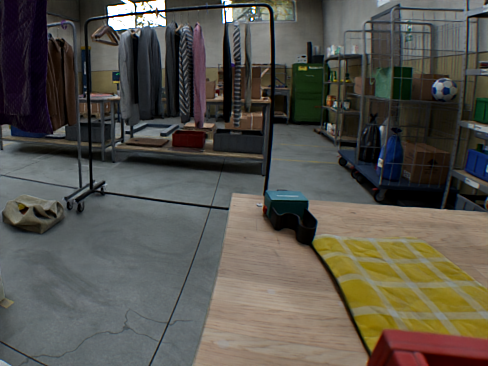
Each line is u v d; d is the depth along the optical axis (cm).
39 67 50.3
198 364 19.0
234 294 26.5
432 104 203.1
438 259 21.9
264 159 306.5
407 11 241.7
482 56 136.5
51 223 224.8
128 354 107.3
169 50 192.8
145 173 352.2
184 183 309.9
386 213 36.0
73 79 281.7
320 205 43.1
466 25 115.6
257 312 23.4
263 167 308.2
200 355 19.9
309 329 19.8
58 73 263.8
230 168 348.9
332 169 307.5
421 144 205.3
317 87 603.4
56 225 231.6
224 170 343.1
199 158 403.1
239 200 49.5
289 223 37.2
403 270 22.5
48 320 129.9
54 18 846.4
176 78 205.5
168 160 402.4
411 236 28.5
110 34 244.5
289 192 41.7
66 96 277.2
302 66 616.1
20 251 194.0
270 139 188.2
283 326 21.0
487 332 12.4
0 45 53.1
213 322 23.3
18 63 50.1
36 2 48.5
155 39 226.6
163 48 850.4
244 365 18.0
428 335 6.5
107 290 151.3
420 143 209.1
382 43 315.7
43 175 361.8
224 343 20.6
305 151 399.2
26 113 49.8
